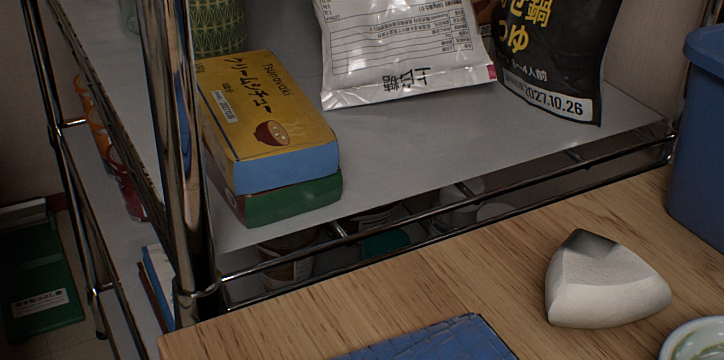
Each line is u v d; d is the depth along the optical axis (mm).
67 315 1600
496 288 440
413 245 544
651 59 680
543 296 436
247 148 491
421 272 450
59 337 1573
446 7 627
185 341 401
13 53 1679
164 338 403
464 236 479
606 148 759
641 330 416
